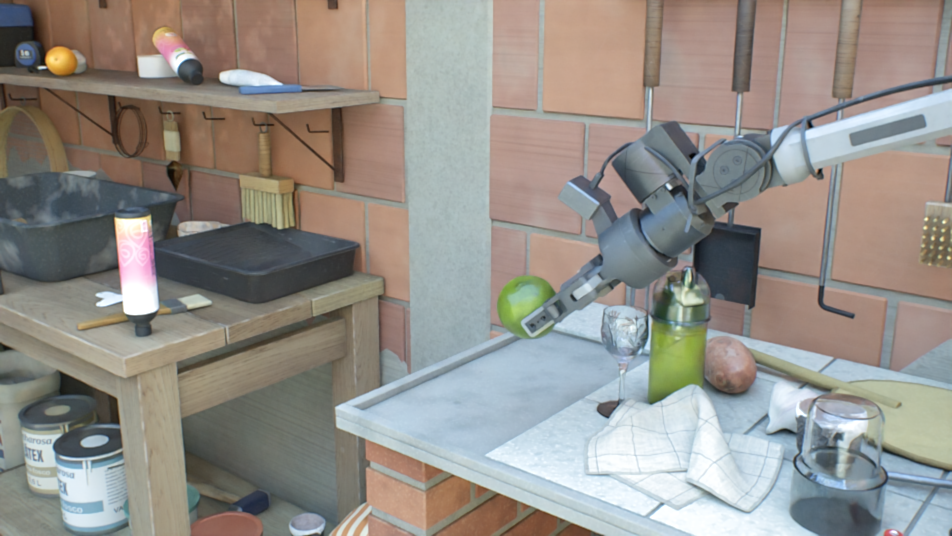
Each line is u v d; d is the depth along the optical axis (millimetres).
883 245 1228
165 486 1517
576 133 1493
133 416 1477
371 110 1779
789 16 1243
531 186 1571
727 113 1329
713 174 872
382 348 1891
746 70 1234
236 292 1688
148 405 1466
